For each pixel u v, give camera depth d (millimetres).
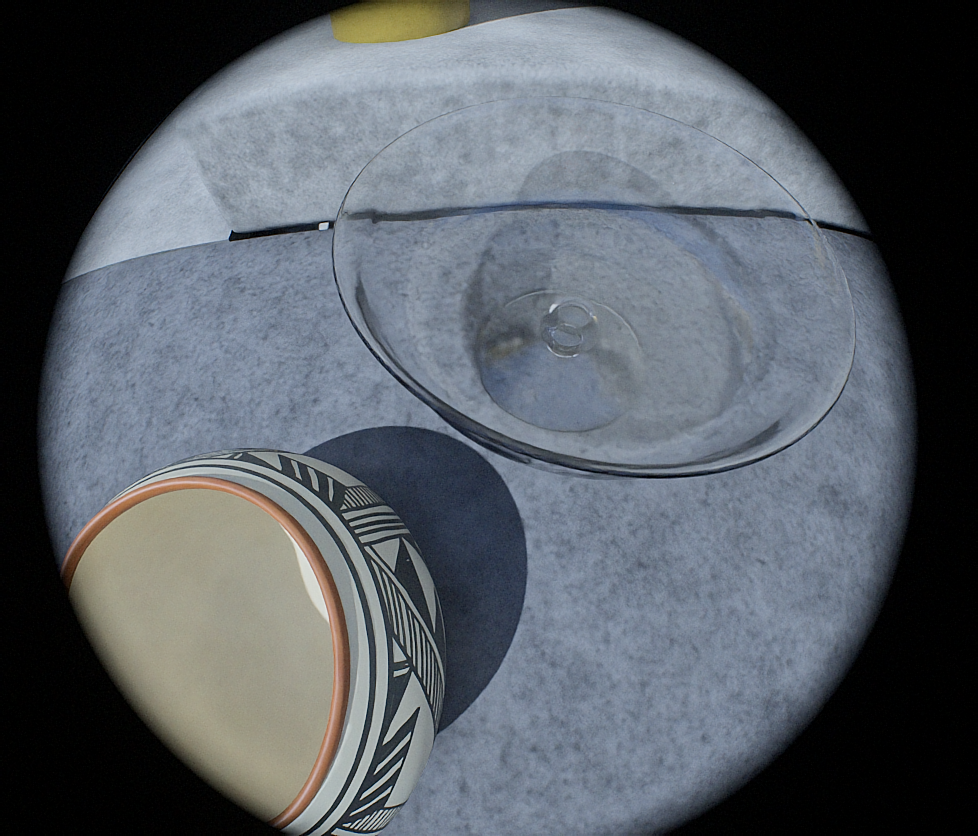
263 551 241
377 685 127
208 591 227
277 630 225
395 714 128
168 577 211
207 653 216
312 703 208
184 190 427
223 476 152
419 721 136
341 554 142
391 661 133
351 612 132
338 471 185
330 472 178
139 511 188
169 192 428
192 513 214
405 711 131
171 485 145
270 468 163
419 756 135
